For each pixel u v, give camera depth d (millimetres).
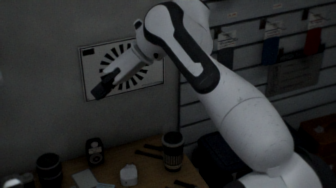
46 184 1449
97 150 1546
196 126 1760
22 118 1446
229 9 1539
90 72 1457
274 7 1618
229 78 828
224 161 1582
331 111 2075
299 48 1779
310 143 1783
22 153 1514
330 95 2012
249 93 814
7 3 1245
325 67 1915
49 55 1374
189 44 865
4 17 1261
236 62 1677
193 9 1020
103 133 1616
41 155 1457
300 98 1937
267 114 779
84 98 1499
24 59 1347
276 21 1656
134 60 1072
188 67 853
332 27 1796
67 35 1365
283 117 1957
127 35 1452
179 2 1032
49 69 1398
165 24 908
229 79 827
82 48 1401
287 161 777
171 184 1497
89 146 1526
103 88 1132
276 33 1597
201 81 828
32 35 1320
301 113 1992
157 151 1639
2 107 1398
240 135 776
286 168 779
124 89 1548
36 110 1453
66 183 1505
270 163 759
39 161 1433
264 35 1579
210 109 838
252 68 1727
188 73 847
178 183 1496
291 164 783
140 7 1420
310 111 2011
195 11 1019
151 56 1070
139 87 1570
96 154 1549
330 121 1782
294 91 1898
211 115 844
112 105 1569
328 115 1875
